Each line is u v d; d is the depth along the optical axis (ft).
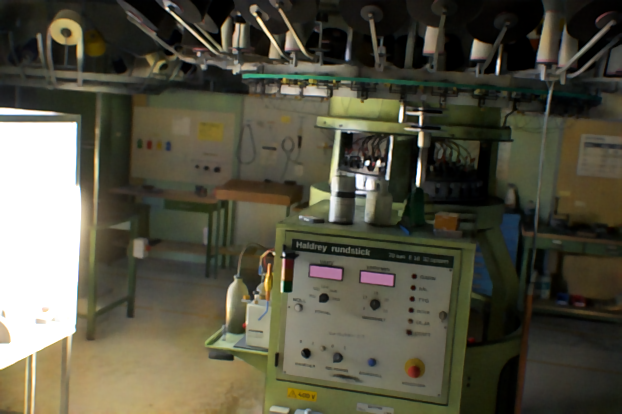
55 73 16.654
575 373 18.891
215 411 15.039
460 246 8.119
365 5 8.017
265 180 26.655
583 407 16.686
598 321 24.027
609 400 17.233
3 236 12.579
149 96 27.579
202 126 27.195
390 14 8.085
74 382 16.060
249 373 17.244
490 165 12.083
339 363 8.584
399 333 8.386
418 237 8.238
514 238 23.489
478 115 10.661
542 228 23.886
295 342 8.672
